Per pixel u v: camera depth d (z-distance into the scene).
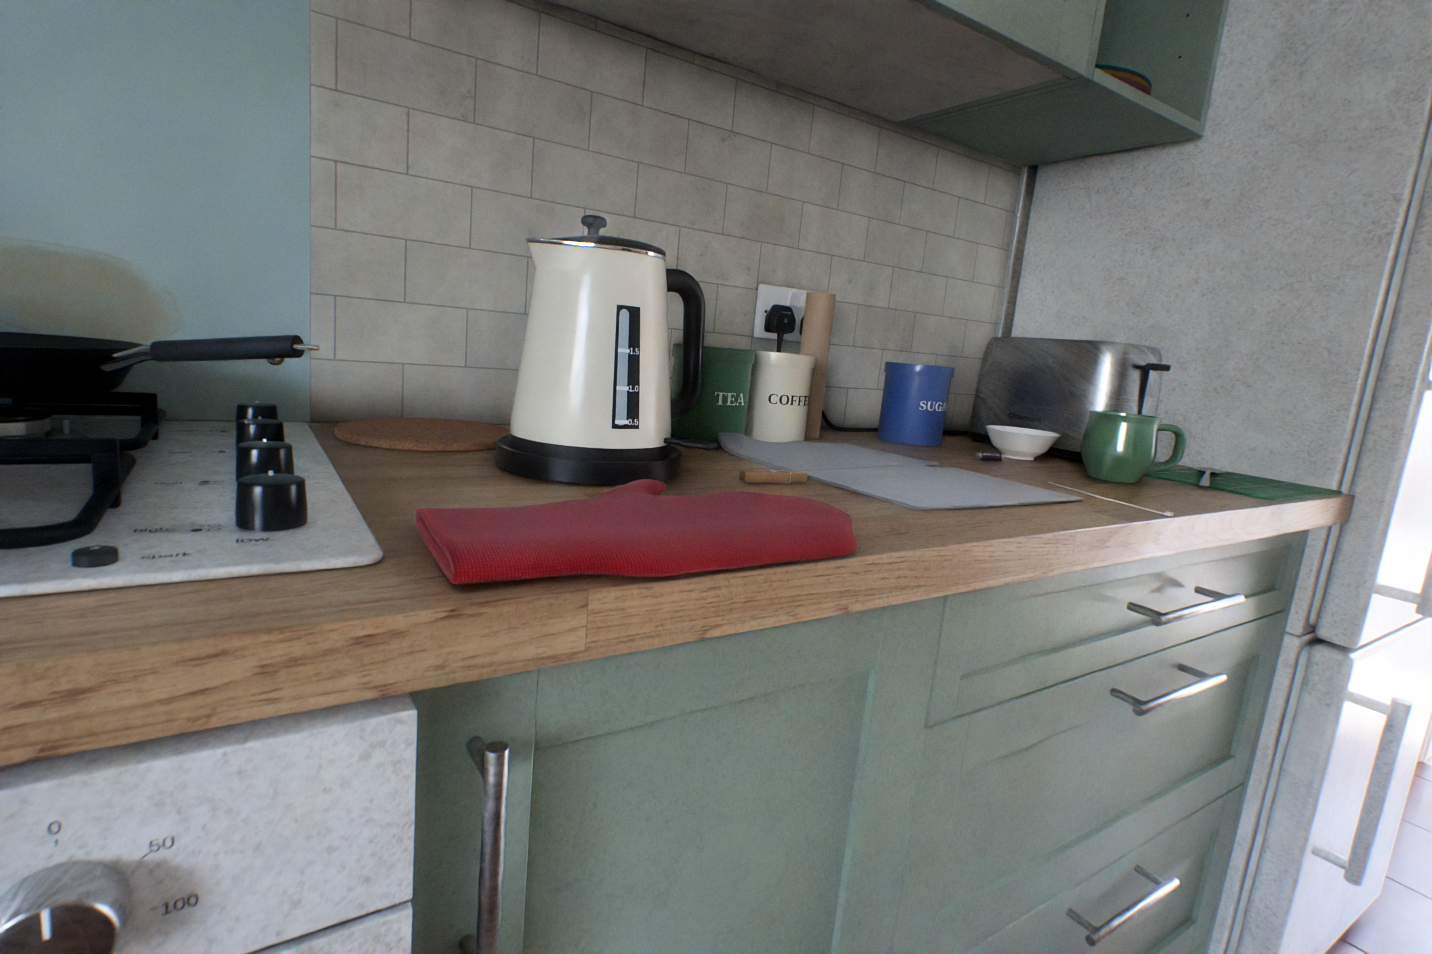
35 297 0.686
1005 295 1.474
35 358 0.513
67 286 0.697
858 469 0.817
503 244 0.911
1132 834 0.909
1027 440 1.050
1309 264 1.055
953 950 0.722
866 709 0.583
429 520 0.408
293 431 0.730
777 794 0.548
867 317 1.273
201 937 0.300
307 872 0.318
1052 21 0.909
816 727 0.558
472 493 0.558
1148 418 0.899
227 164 0.746
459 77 0.847
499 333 0.929
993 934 0.761
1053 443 1.070
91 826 0.271
